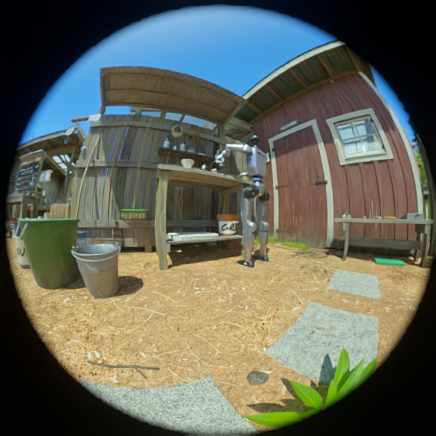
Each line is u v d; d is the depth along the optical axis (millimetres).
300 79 1037
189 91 1200
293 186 1905
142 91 954
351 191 1079
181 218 1623
